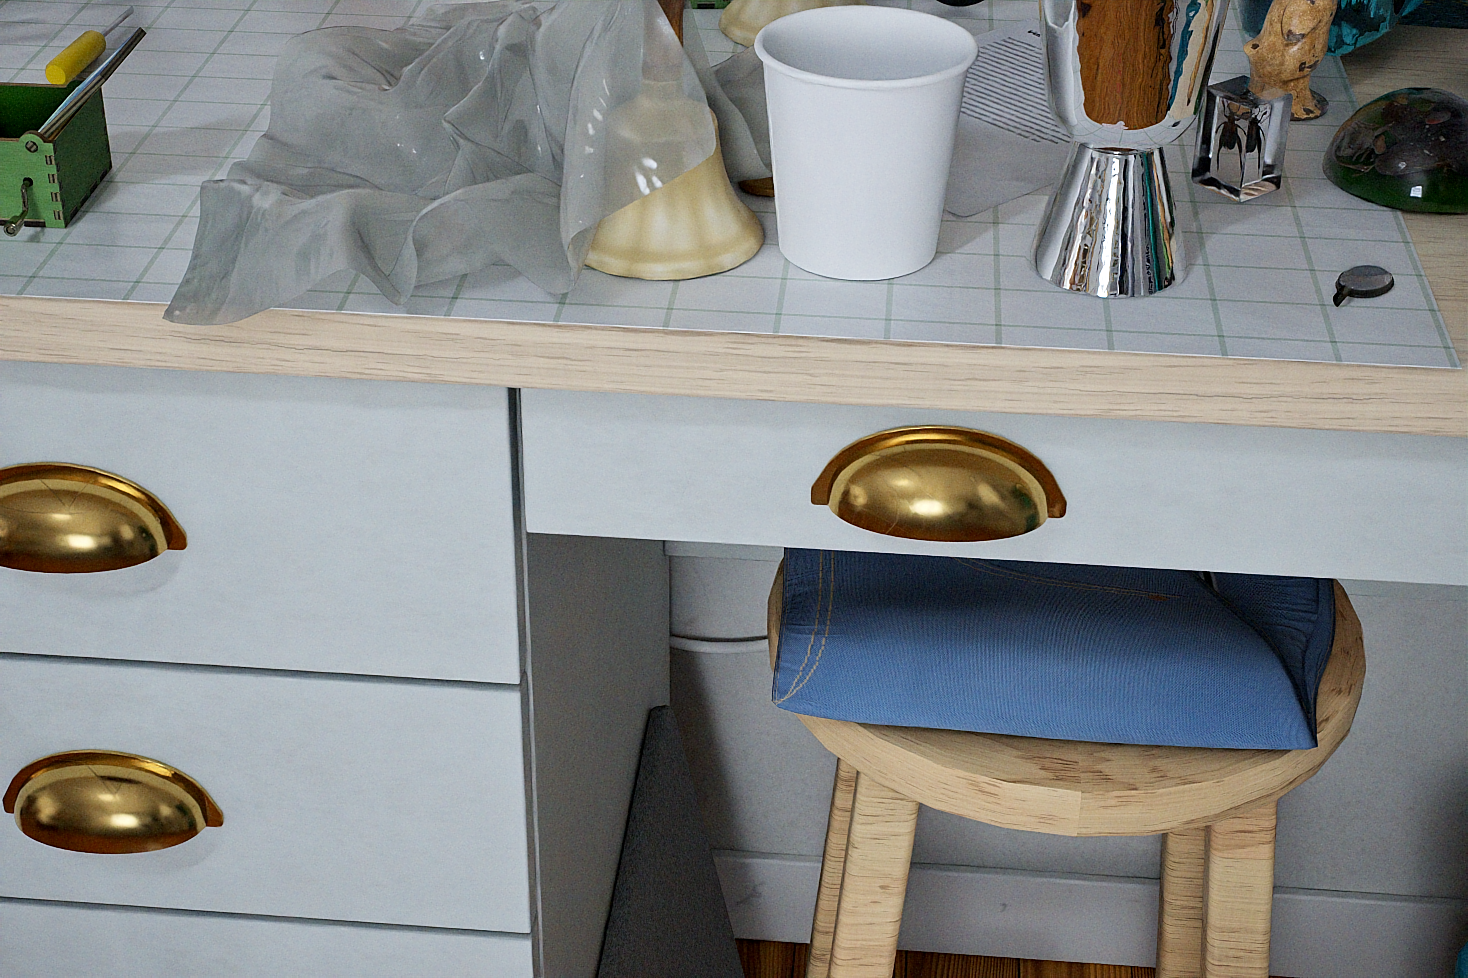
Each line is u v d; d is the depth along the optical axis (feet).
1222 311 2.927
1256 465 3.004
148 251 3.046
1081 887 5.846
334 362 2.955
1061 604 3.699
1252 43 3.482
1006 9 3.907
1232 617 3.714
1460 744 5.564
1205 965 3.820
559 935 3.818
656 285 2.974
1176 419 2.889
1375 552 3.055
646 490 3.108
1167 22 2.762
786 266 3.027
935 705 3.530
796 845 5.911
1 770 3.465
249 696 3.350
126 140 3.372
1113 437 3.002
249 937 3.594
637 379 2.928
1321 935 5.856
